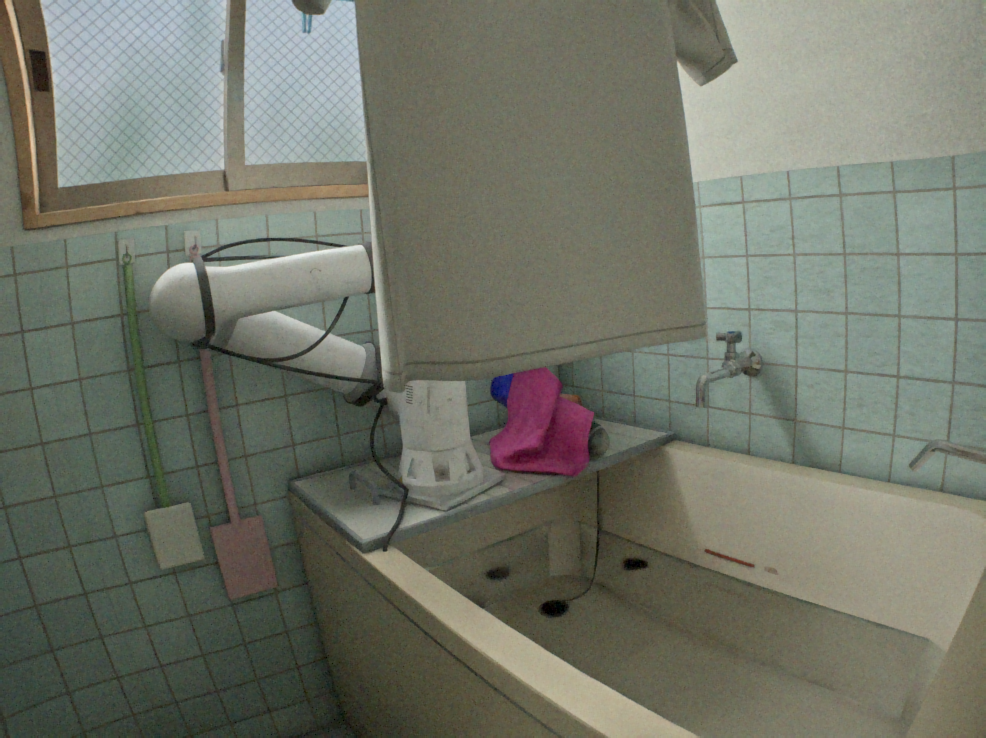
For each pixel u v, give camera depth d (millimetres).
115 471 912
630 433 1258
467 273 508
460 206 497
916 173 732
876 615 819
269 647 1113
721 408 1134
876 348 848
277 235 1064
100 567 894
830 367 926
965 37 638
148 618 952
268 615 1110
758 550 1024
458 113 482
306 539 1066
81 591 869
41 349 812
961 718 363
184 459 994
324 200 1112
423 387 937
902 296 794
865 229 827
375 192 458
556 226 554
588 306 590
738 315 1068
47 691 830
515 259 531
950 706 374
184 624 999
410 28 470
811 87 841
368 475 1120
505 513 1368
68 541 855
